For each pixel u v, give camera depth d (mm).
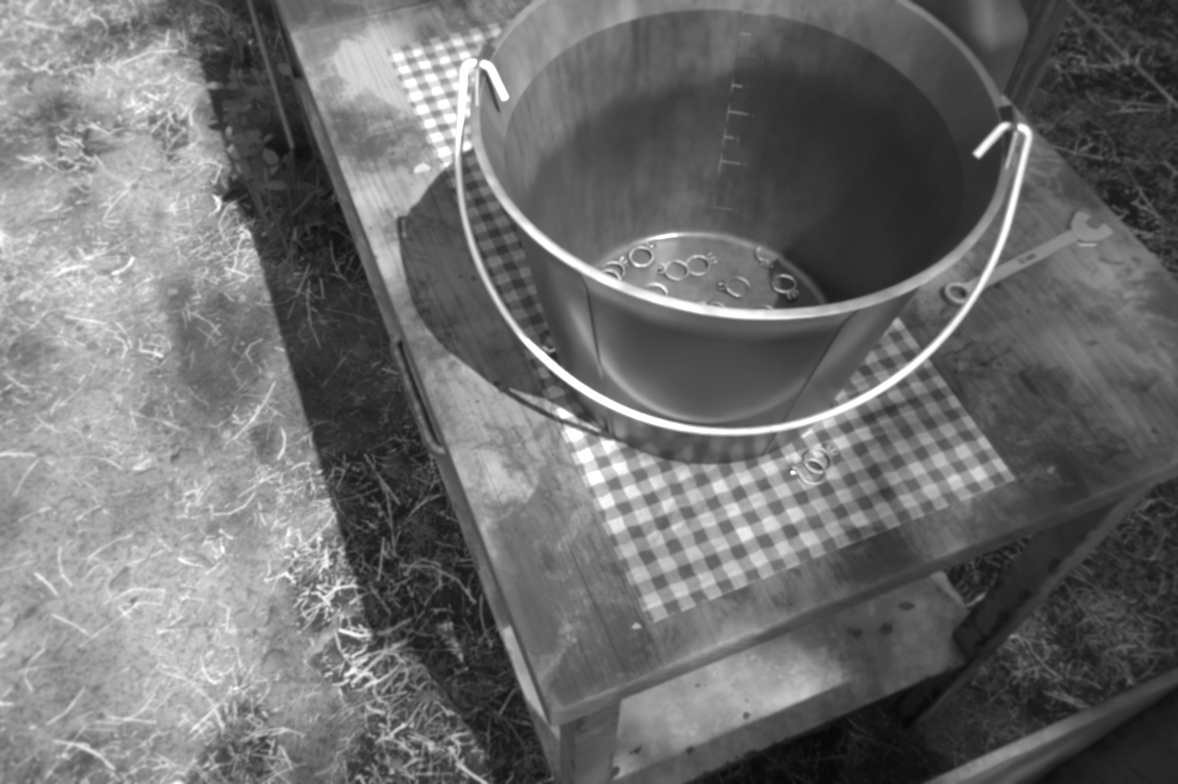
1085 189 924
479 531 726
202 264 1965
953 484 750
